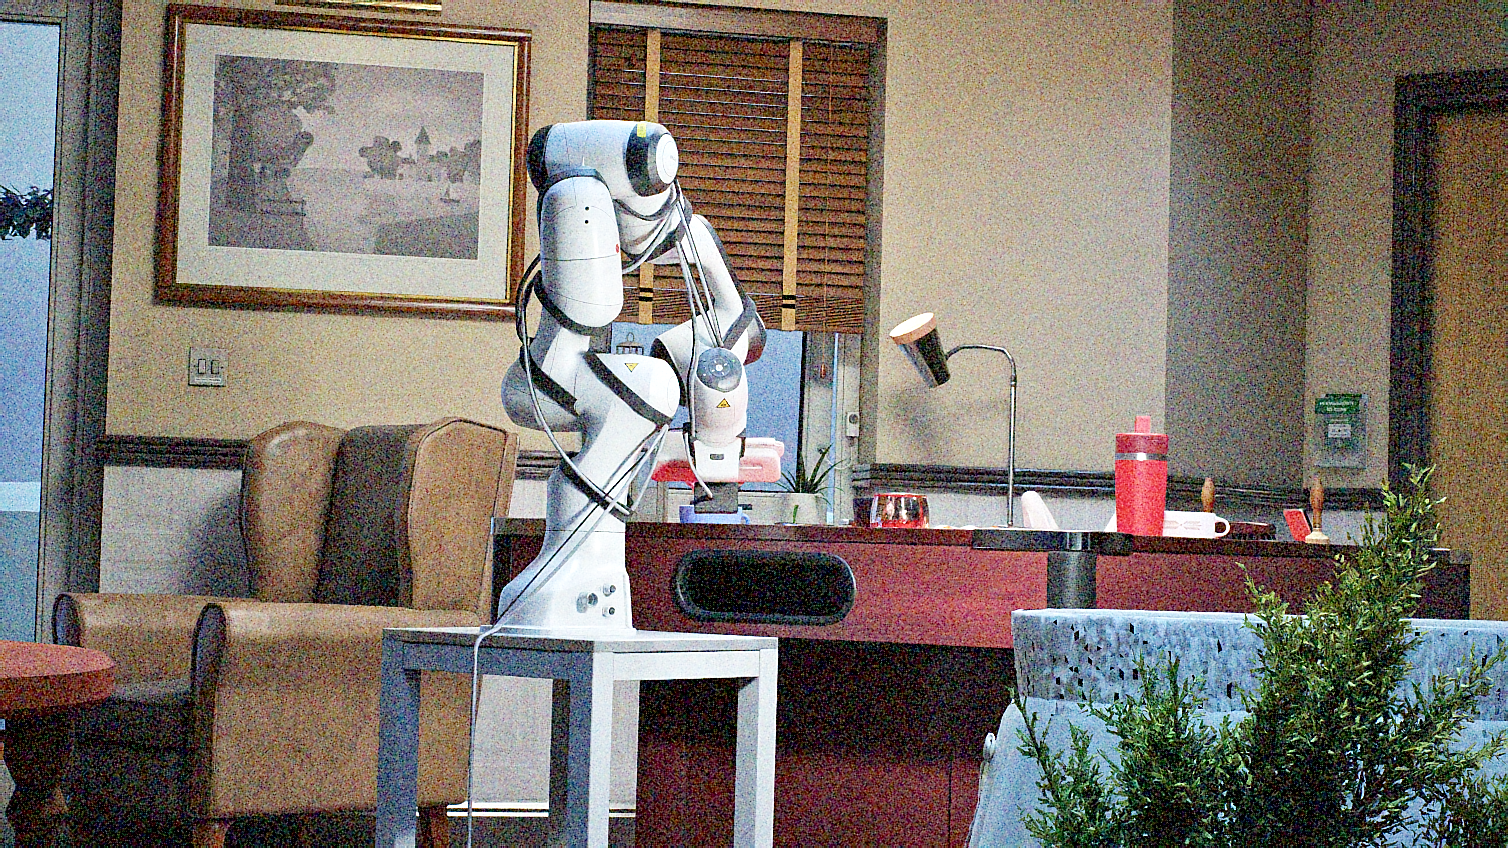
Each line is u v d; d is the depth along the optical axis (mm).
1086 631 2719
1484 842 1955
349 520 5882
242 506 5939
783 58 6574
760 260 6538
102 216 6259
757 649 3694
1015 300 6630
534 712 6316
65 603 5632
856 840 3906
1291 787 1855
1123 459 4219
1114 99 6710
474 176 6323
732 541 3854
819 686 3954
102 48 6274
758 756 3693
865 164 6612
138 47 6166
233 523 6173
